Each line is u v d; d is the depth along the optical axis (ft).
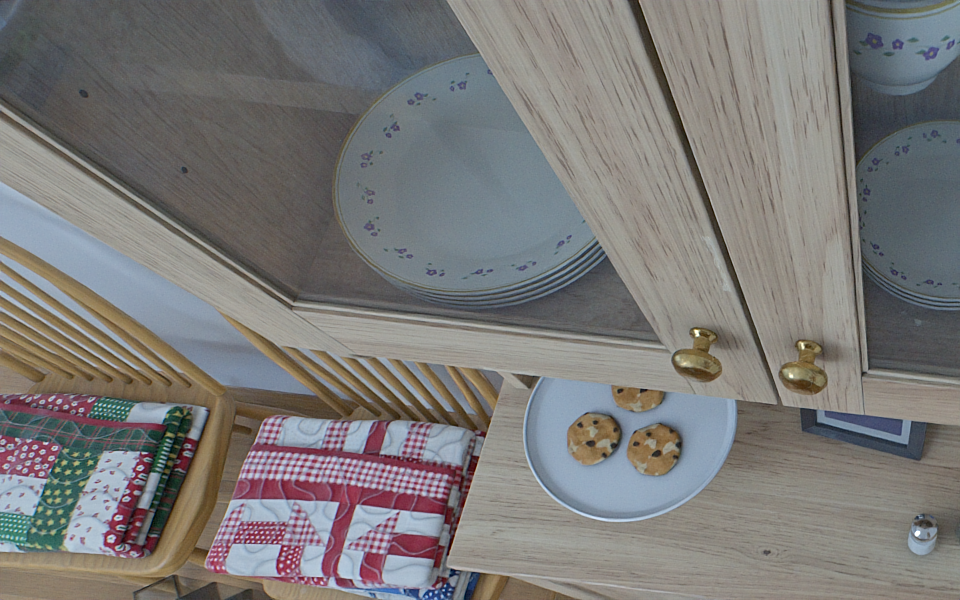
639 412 2.718
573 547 2.901
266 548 3.654
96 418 4.146
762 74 0.897
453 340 1.778
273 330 1.849
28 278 4.272
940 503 2.990
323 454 3.839
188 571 5.568
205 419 4.353
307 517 3.721
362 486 3.756
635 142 1.039
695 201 1.151
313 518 3.708
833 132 0.975
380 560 3.632
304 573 3.663
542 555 2.889
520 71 0.939
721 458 2.655
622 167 1.094
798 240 1.217
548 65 0.924
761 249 1.255
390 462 3.813
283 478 3.750
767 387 1.824
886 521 2.962
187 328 4.718
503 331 1.720
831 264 1.273
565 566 2.878
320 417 5.966
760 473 3.011
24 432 4.037
